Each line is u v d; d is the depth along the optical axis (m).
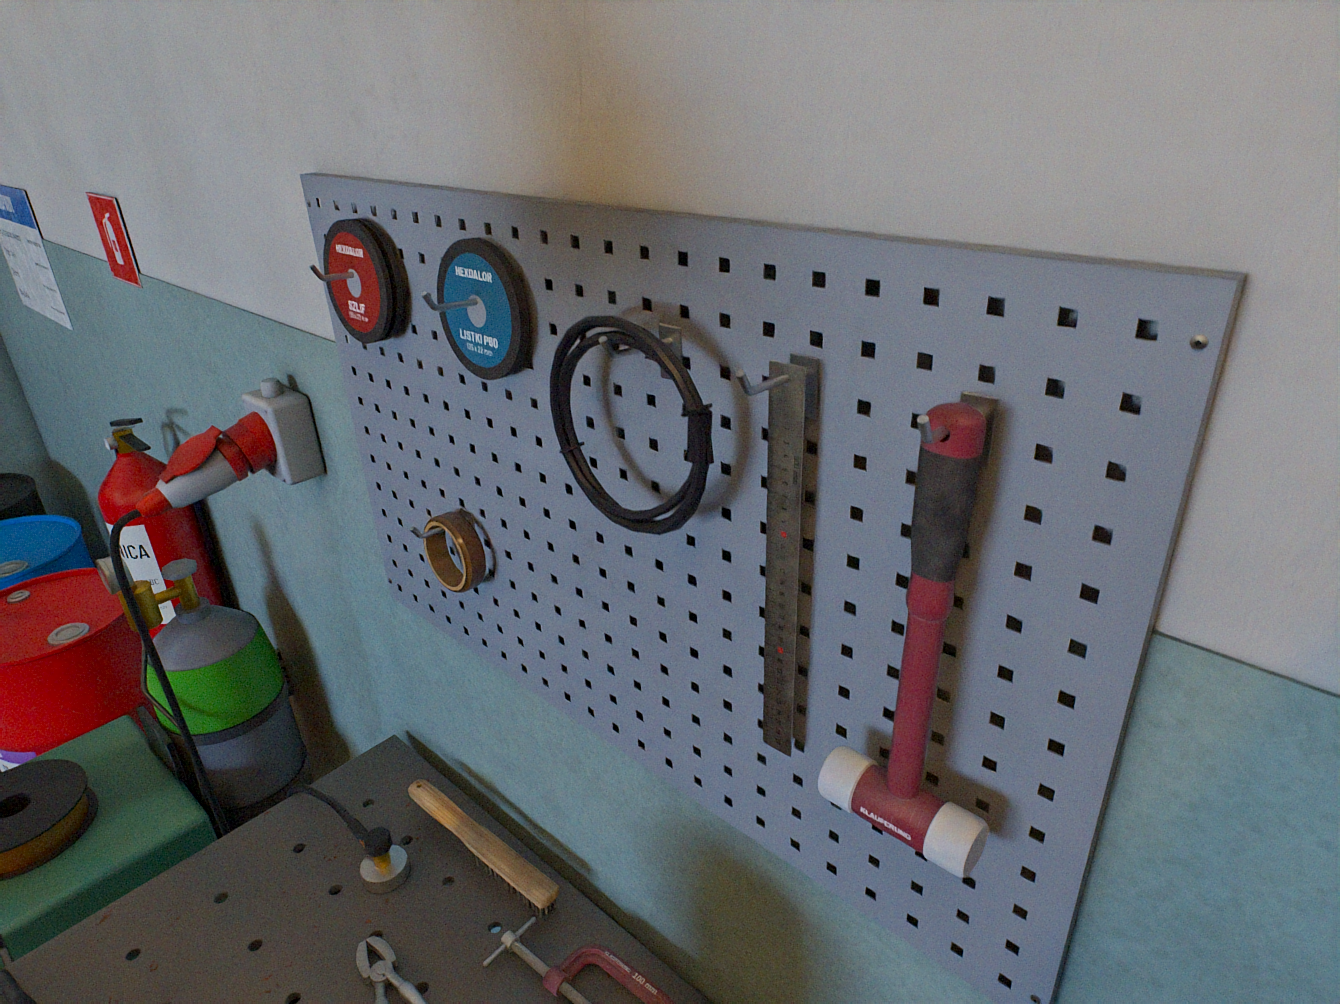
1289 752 0.456
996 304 0.482
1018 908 0.625
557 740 1.030
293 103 0.931
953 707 0.581
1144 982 0.572
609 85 0.618
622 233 0.635
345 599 1.356
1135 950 0.568
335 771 1.293
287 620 1.610
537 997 0.969
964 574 0.537
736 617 0.701
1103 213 0.429
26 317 2.240
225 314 1.275
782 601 0.628
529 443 0.818
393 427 0.999
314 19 0.846
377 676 1.382
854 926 0.764
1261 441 0.417
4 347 2.592
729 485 0.652
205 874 1.134
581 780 1.024
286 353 1.173
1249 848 0.490
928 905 0.667
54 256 1.829
